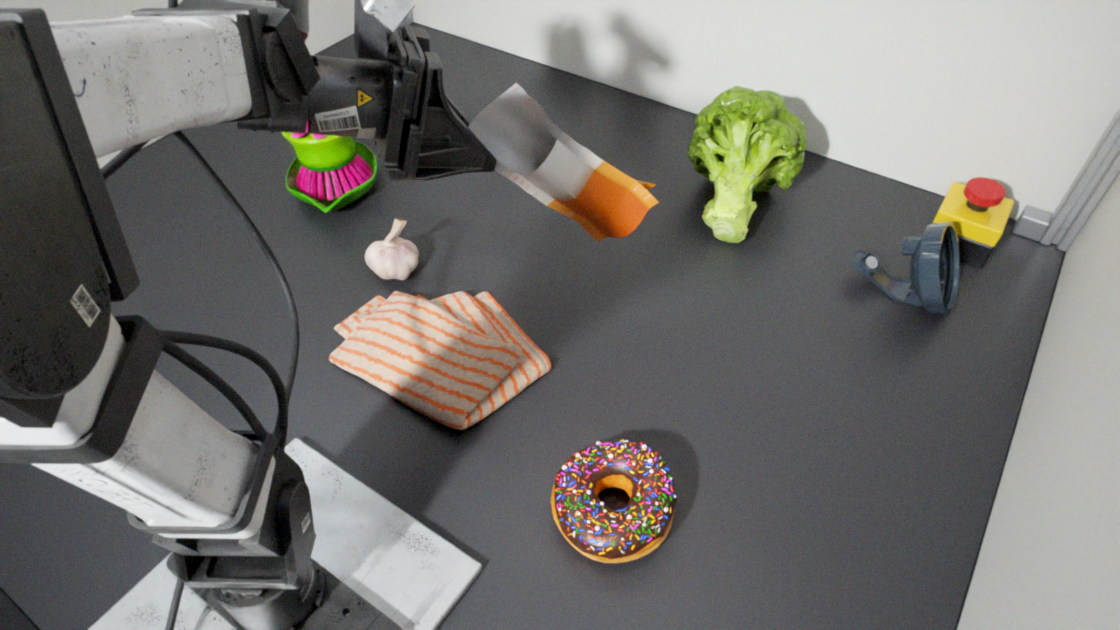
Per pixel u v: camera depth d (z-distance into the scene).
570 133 0.993
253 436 0.441
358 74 0.516
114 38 0.307
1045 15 0.711
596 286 0.788
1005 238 0.836
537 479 0.626
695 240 0.838
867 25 0.815
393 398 0.687
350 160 0.867
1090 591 0.348
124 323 0.319
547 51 1.106
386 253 0.771
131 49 0.318
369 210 0.882
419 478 0.628
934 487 0.617
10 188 0.224
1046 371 0.644
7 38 0.222
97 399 0.289
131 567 0.574
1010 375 0.699
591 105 1.043
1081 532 0.394
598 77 1.082
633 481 0.579
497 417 0.671
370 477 0.629
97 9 0.860
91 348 0.262
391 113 0.519
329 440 0.655
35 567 0.575
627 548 0.542
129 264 0.283
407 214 0.876
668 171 0.931
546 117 0.571
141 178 0.933
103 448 0.294
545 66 1.122
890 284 0.780
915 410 0.672
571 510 0.559
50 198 0.241
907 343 0.728
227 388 0.376
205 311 0.768
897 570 0.567
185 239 0.849
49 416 0.257
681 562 0.574
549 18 1.064
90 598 0.557
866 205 0.880
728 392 0.688
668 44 0.978
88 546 0.587
